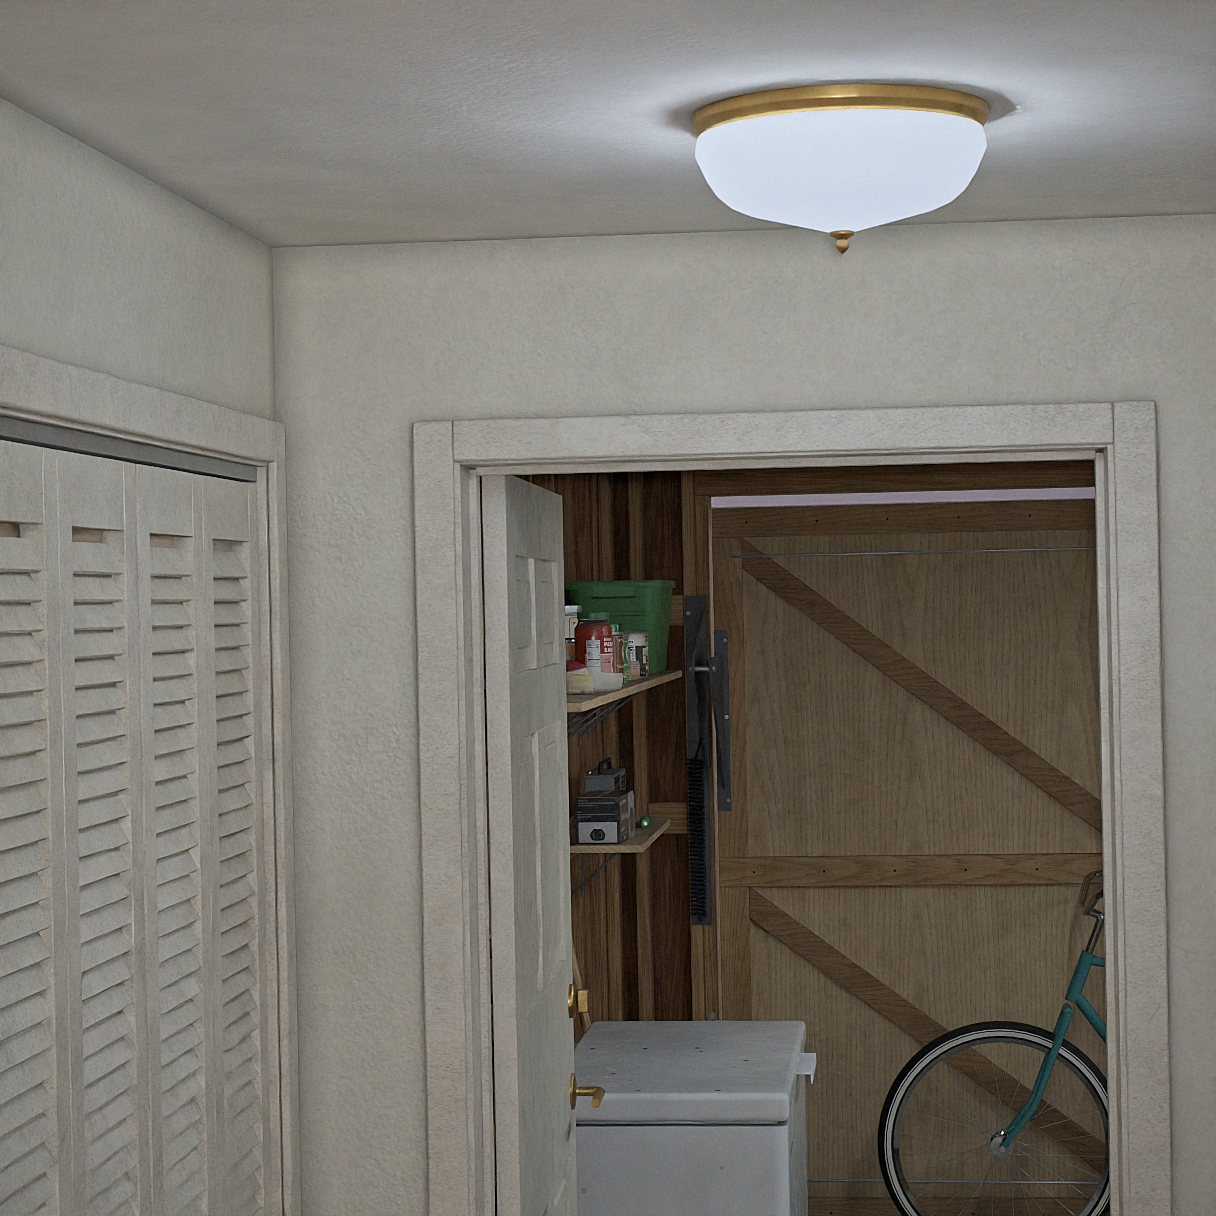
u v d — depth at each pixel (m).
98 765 2.933
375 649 3.721
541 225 3.570
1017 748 7.516
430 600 3.698
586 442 3.673
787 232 3.656
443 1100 3.699
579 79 2.582
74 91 2.589
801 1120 5.845
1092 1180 7.516
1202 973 3.600
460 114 2.753
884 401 3.643
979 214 3.553
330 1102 3.730
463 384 3.706
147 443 3.108
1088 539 7.511
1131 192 3.386
